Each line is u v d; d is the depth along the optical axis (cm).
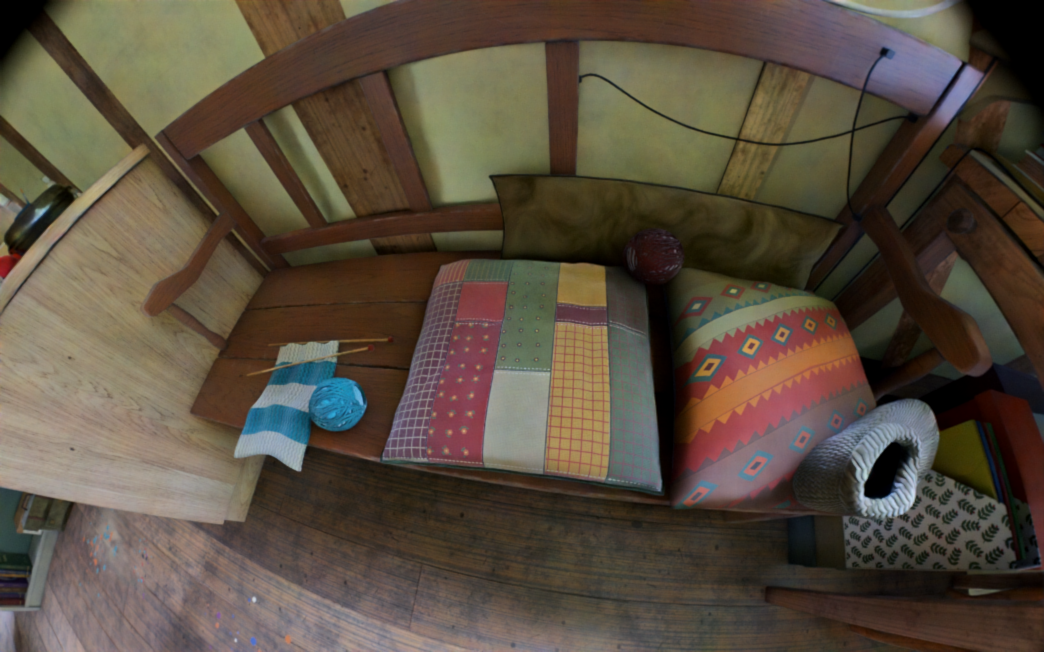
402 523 79.5
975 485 20.8
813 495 22.5
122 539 87.1
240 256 72.0
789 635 53.0
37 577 76.4
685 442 31.7
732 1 15.1
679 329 36.7
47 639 65.4
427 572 73.4
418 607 69.8
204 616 71.5
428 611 69.2
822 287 49.9
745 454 27.6
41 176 33.5
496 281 40.8
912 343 49.7
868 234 29.0
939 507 25.7
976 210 14.2
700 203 36.2
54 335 29.8
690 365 33.5
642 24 20.2
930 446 19.4
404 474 85.2
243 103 30.1
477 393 35.0
